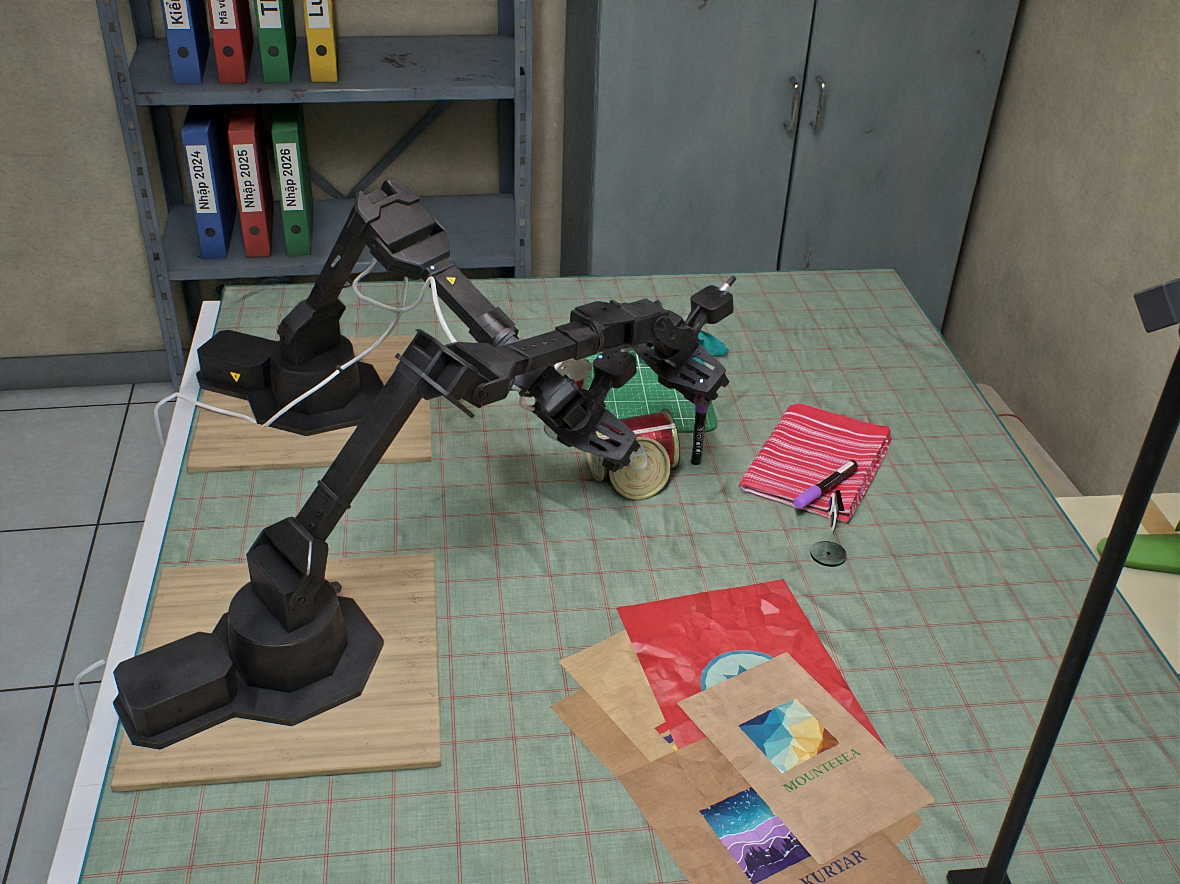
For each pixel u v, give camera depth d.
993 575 1.637
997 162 2.823
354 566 1.589
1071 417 2.580
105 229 3.030
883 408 1.956
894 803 1.322
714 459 1.827
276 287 2.205
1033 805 1.333
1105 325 2.436
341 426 1.835
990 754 1.388
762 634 1.528
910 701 1.449
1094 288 2.466
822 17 2.531
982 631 1.549
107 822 1.273
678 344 1.611
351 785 1.321
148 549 1.624
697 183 2.706
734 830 1.286
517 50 2.560
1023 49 2.680
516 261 2.847
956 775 1.362
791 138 2.679
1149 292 0.801
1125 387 2.383
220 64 2.530
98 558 2.721
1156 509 2.022
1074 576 1.642
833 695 1.449
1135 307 2.334
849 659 1.501
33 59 2.772
